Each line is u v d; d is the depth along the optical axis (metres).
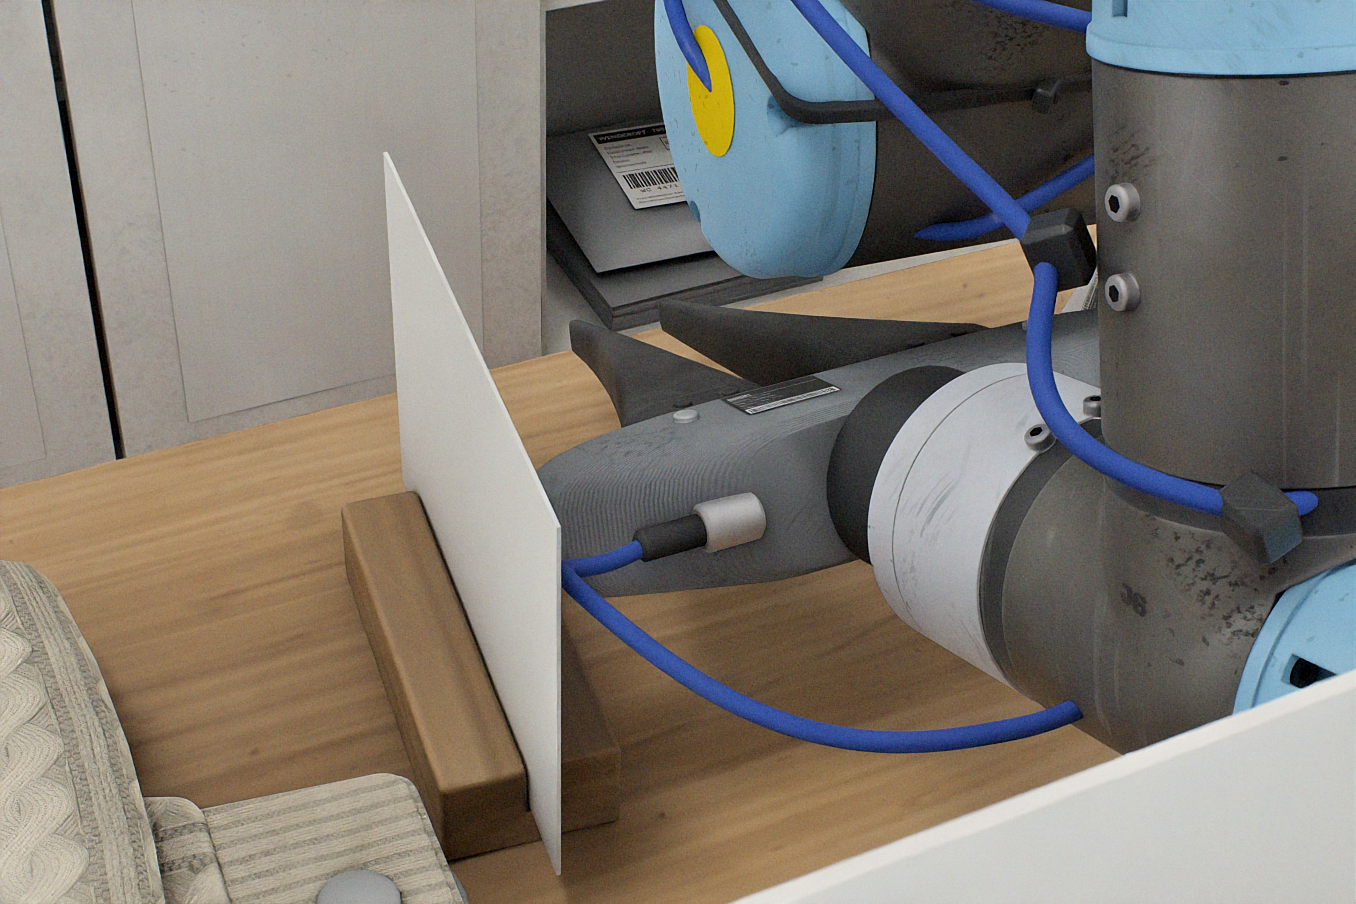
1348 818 0.142
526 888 0.498
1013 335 0.509
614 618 0.431
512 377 0.652
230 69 1.682
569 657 0.521
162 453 0.617
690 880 0.502
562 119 2.302
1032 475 0.407
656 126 2.224
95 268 1.739
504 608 0.486
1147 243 0.340
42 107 1.634
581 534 0.466
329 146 1.763
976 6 0.436
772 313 0.582
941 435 0.433
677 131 0.514
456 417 0.499
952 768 0.533
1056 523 0.394
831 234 0.469
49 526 0.591
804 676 0.556
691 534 0.460
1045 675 0.398
